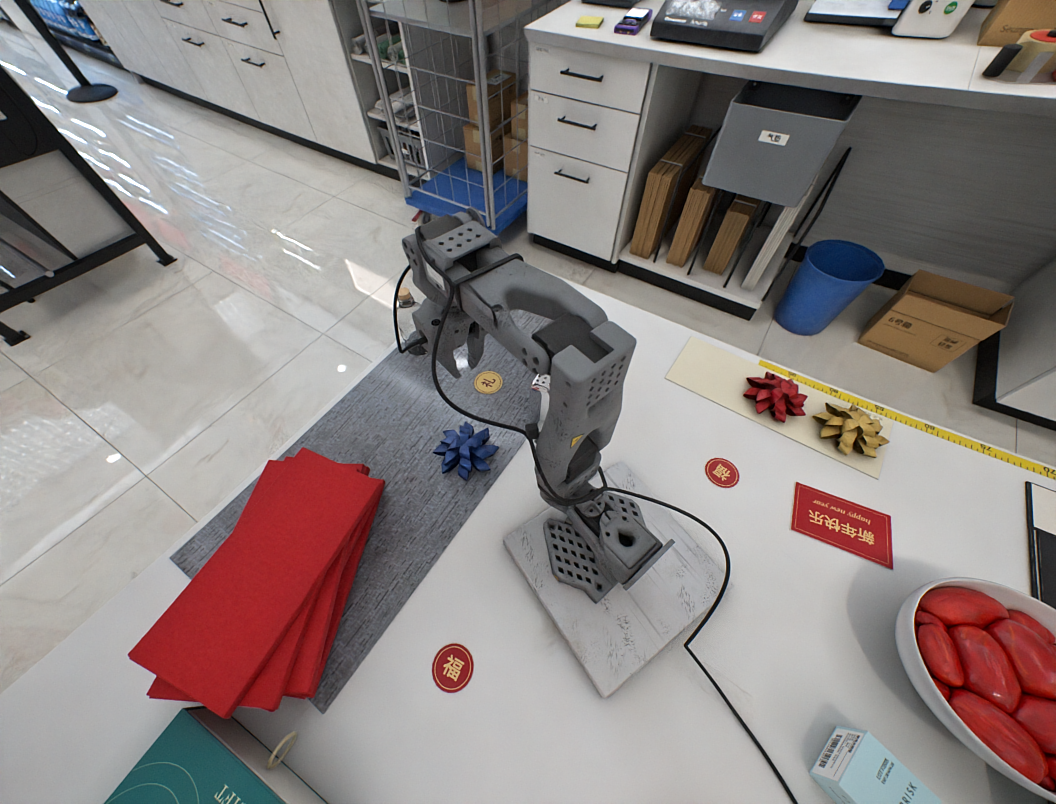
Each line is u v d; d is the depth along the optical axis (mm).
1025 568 411
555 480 317
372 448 502
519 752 339
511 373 561
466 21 1434
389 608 401
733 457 483
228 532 448
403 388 552
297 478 408
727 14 1186
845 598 397
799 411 500
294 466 416
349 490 399
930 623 346
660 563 405
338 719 355
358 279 2007
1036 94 952
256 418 1566
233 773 305
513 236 2168
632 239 1922
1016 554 418
